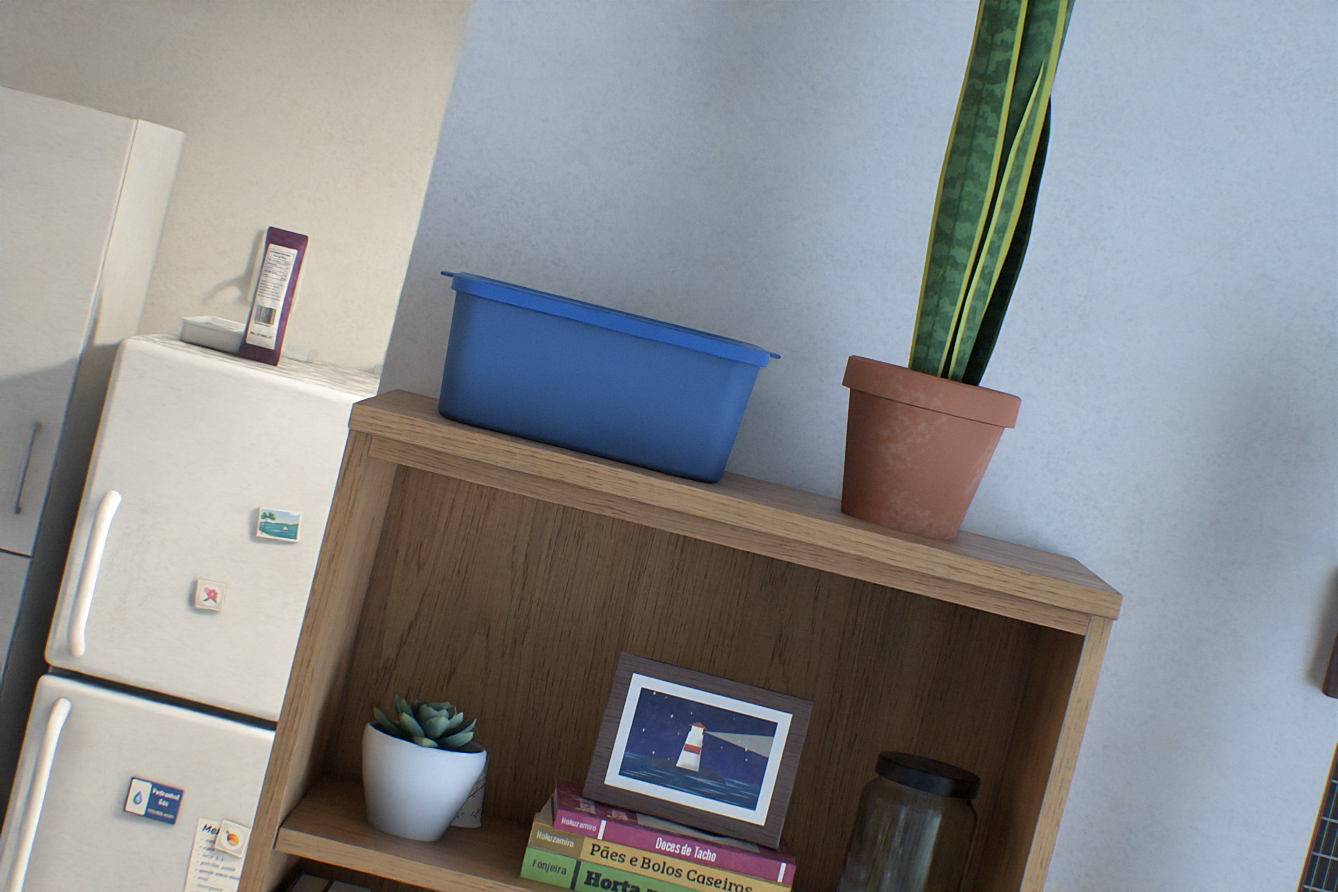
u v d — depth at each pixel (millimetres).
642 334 2258
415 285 2505
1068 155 2490
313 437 4147
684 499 2213
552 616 2504
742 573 2499
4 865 4188
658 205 2498
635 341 2263
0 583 4427
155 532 4158
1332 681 2493
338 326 4811
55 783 4180
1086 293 2496
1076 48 2485
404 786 2320
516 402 2269
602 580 2501
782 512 2212
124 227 4491
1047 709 2334
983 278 2317
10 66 4796
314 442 4147
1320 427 2499
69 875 4187
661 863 2300
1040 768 2292
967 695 2502
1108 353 2499
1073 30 2484
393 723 2362
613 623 2503
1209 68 2484
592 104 2494
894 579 2234
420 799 2323
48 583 4591
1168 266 2494
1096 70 2486
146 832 4182
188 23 4787
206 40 4788
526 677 2507
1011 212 2314
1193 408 2500
